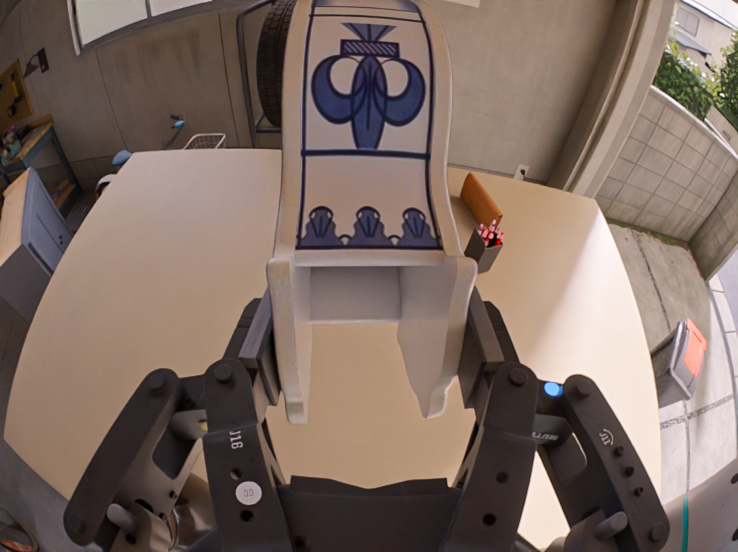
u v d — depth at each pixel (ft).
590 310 2.586
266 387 0.294
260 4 2.926
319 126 0.329
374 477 1.804
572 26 3.261
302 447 1.891
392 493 0.178
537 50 3.805
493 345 0.283
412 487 0.181
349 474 1.809
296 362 0.306
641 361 2.275
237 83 4.785
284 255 0.296
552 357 2.317
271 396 0.302
